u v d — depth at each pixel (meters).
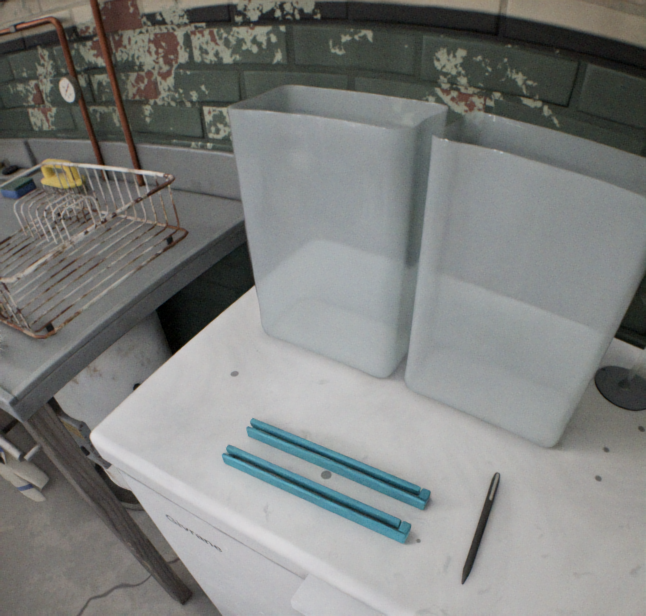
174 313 1.386
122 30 0.706
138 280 0.752
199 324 1.361
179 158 0.888
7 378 0.632
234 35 0.639
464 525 0.482
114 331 0.701
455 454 0.532
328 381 0.600
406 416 0.564
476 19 0.475
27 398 0.613
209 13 0.620
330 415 0.568
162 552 1.416
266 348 0.639
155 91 0.797
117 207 0.931
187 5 0.620
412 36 0.532
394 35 0.541
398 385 0.593
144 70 0.766
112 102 0.865
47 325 0.669
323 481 0.516
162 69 0.749
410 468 0.523
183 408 0.582
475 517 0.486
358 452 0.536
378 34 0.550
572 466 0.519
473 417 0.562
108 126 0.925
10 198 1.043
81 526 1.472
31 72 0.878
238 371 0.615
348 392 0.588
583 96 0.487
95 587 1.354
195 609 1.315
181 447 0.547
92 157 1.003
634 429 0.547
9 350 0.669
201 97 0.765
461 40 0.507
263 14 0.590
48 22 0.713
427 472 0.519
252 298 0.706
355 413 0.569
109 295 0.732
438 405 0.573
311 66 0.635
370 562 0.462
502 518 0.485
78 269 0.789
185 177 0.923
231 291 1.170
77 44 0.767
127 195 0.966
